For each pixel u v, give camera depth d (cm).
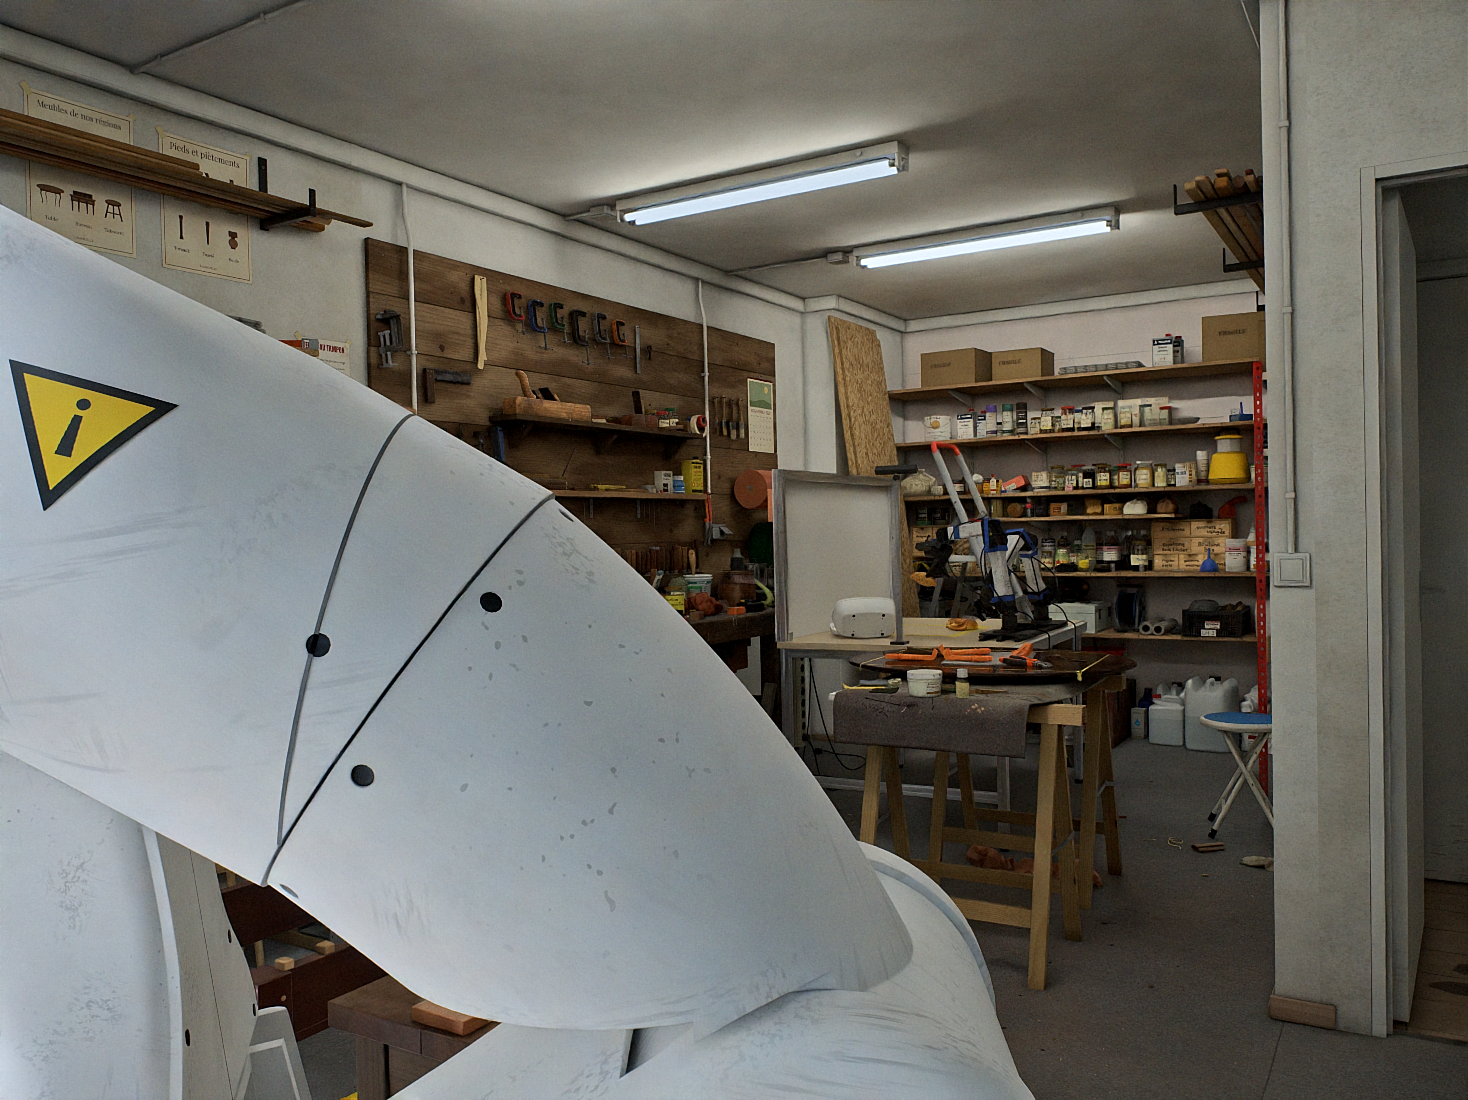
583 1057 22.4
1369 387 269.9
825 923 20.9
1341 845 275.5
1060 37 318.1
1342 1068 257.2
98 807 39.2
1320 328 275.0
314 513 18.9
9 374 18.3
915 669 359.6
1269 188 280.0
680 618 23.0
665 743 20.1
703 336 577.1
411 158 406.8
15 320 18.5
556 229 480.4
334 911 20.0
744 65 332.6
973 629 512.4
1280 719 281.8
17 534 17.9
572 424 468.4
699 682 21.4
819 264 584.7
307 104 354.0
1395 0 264.9
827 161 413.8
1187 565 645.9
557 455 482.4
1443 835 385.5
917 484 706.3
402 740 18.6
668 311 557.8
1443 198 380.6
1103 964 322.0
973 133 394.6
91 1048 38.7
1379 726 270.6
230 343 20.4
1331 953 277.2
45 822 38.8
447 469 20.8
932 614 625.8
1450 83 259.8
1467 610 380.3
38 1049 38.4
